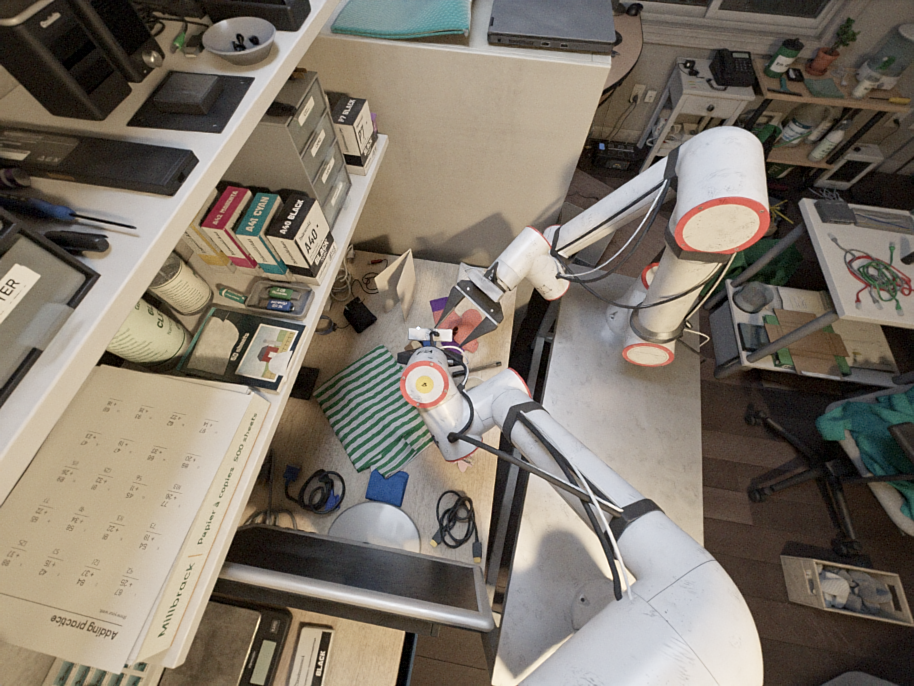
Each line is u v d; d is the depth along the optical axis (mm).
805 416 1704
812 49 1973
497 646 763
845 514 1419
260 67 402
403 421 912
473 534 813
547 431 521
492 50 651
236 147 360
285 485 846
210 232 523
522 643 762
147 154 317
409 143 831
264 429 499
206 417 445
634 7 1864
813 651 1311
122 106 367
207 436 435
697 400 1008
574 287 1173
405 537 797
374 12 689
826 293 1733
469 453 603
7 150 317
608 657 299
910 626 1348
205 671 676
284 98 503
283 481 857
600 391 1015
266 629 713
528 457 532
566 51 652
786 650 1311
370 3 703
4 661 450
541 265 837
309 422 921
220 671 676
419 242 1136
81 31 324
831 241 1275
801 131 2175
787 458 1616
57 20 306
